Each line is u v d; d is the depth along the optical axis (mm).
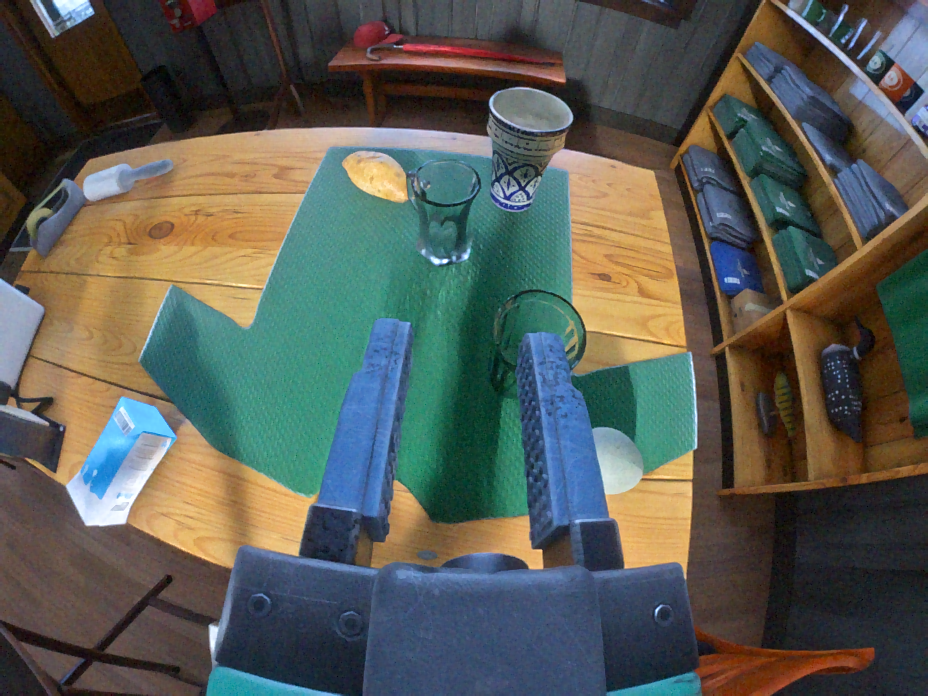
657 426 345
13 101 1257
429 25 1429
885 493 618
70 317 366
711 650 568
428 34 1480
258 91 1803
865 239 606
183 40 1356
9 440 223
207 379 345
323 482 65
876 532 609
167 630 865
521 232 424
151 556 965
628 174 481
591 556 58
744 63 988
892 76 386
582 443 77
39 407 307
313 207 431
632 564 297
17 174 1625
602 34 1333
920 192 511
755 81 1101
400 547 300
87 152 1830
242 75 1679
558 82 1306
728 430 1184
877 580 538
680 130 1742
